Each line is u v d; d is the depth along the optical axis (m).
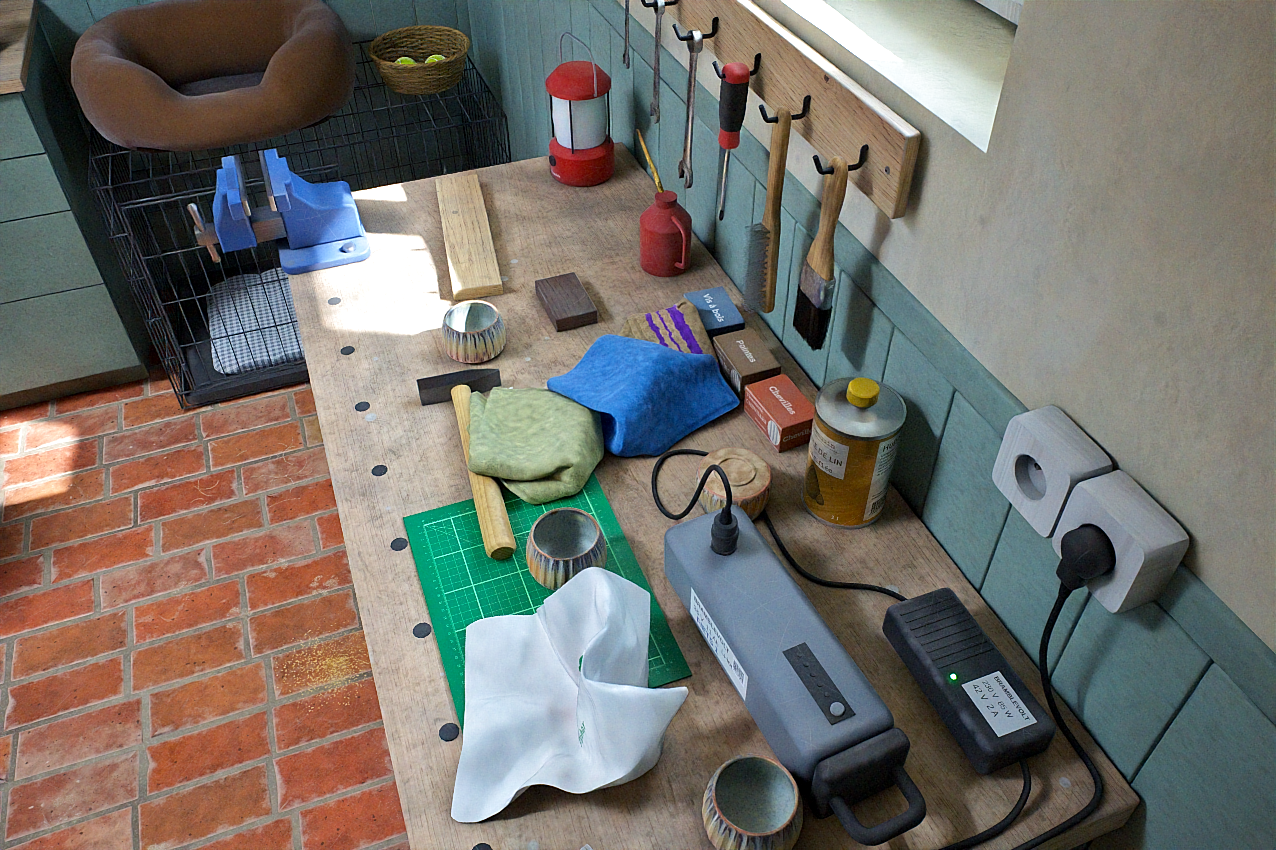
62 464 2.423
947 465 1.027
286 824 1.755
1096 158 0.741
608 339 1.254
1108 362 0.783
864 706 0.843
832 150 1.051
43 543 2.239
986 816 0.849
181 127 2.158
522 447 1.140
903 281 1.033
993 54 1.017
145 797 1.796
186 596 2.125
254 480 2.377
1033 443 0.820
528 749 0.891
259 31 2.421
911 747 0.896
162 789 1.806
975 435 0.966
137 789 1.806
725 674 0.954
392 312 1.388
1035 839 0.827
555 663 0.955
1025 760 0.861
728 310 1.317
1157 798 0.846
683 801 0.861
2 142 2.105
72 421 2.537
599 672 0.878
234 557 2.202
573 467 1.095
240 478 2.384
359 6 2.656
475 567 1.049
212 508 2.314
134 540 2.242
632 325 1.300
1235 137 0.628
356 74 2.540
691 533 0.986
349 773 1.824
